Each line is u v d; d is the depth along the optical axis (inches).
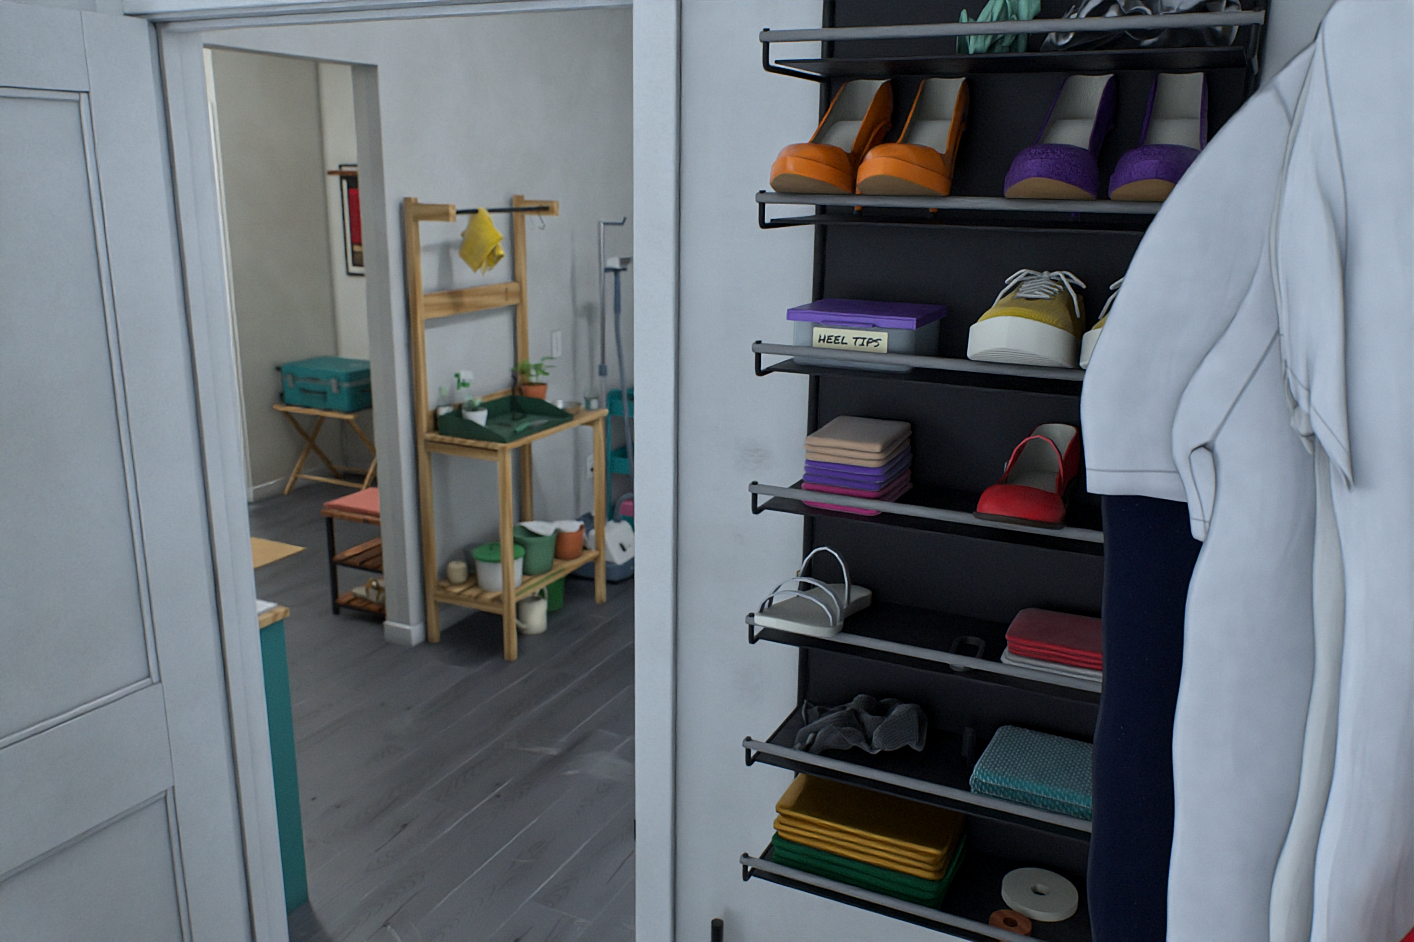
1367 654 25.92
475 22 170.07
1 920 70.01
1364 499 25.51
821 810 55.68
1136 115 47.51
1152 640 31.19
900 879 53.37
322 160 253.96
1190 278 27.32
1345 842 27.02
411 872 118.87
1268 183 26.16
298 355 254.72
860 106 51.67
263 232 241.47
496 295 179.71
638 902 68.93
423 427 166.90
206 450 79.63
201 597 79.17
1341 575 26.57
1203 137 42.06
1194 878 30.53
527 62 182.98
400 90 157.40
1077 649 48.24
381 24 152.54
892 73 50.34
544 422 173.65
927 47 50.53
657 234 58.08
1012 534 47.87
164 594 76.51
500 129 178.79
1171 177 38.07
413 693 159.11
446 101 166.37
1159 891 33.08
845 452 49.78
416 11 63.78
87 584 72.00
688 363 59.71
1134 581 30.88
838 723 54.41
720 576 61.85
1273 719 28.98
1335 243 24.41
